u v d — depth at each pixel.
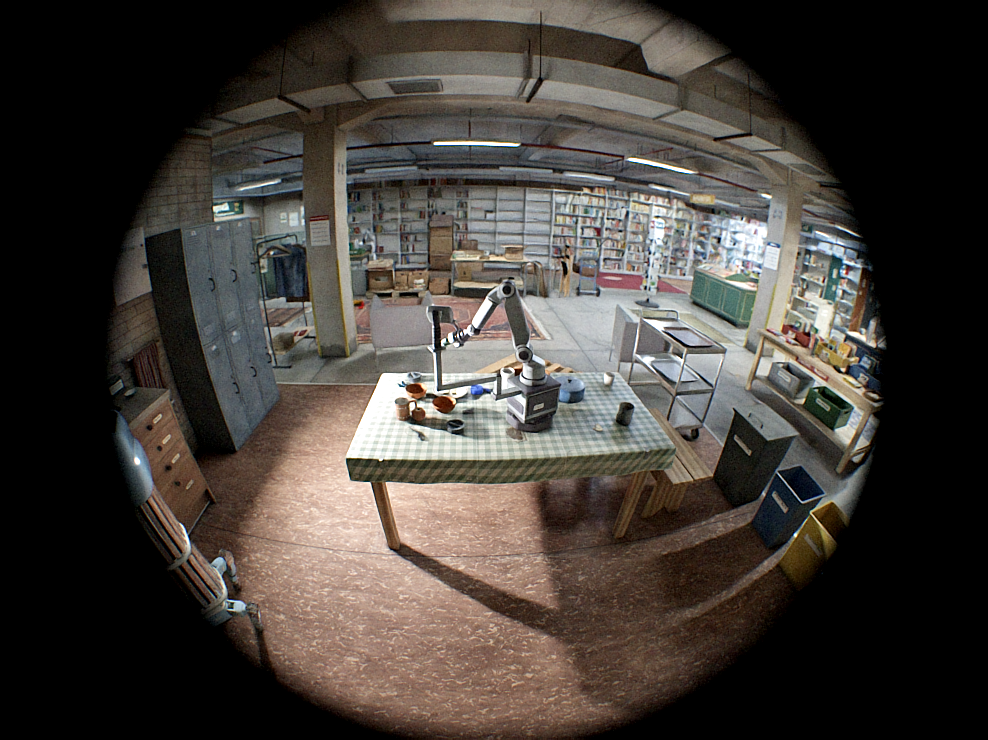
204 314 1.946
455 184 9.690
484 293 7.069
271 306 6.214
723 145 3.274
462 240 9.372
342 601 1.391
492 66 1.873
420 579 1.582
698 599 1.377
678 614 1.319
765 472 1.846
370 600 1.425
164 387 1.821
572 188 9.936
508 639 1.287
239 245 2.309
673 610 1.347
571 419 1.713
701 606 1.332
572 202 9.350
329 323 3.890
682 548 1.715
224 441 2.269
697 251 10.328
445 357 4.160
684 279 10.471
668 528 1.873
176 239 1.602
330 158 3.113
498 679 1.095
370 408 1.741
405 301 6.404
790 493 1.474
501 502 2.137
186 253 1.678
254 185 6.879
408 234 9.428
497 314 5.765
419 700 0.974
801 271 6.366
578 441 1.549
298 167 7.700
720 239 10.000
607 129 3.800
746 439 1.897
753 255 10.187
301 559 1.578
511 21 1.830
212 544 1.497
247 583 1.341
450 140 4.460
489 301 1.476
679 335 2.628
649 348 3.357
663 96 1.979
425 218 9.273
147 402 1.294
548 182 9.828
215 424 2.198
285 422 2.768
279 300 6.631
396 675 1.074
